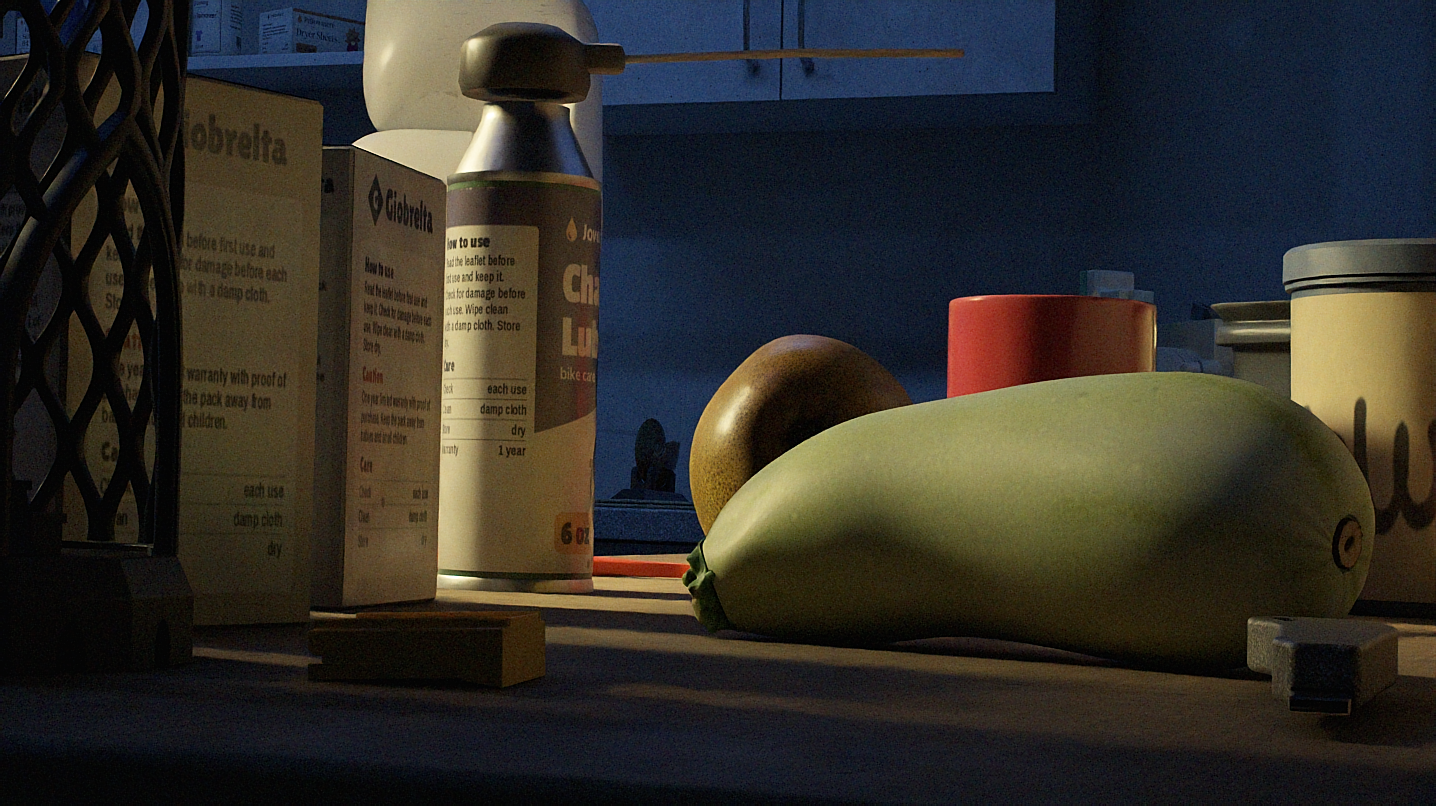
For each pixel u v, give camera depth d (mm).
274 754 350
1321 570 565
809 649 627
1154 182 4128
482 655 475
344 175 746
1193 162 4106
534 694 463
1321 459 568
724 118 4234
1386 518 963
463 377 921
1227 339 1576
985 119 4154
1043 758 377
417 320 802
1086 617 594
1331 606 570
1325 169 4029
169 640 503
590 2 4157
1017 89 3886
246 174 640
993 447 610
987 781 343
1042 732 420
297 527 655
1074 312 942
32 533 485
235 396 637
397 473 786
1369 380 968
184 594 509
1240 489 565
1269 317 1558
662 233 4446
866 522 630
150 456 614
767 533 647
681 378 4424
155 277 510
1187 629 577
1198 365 1890
